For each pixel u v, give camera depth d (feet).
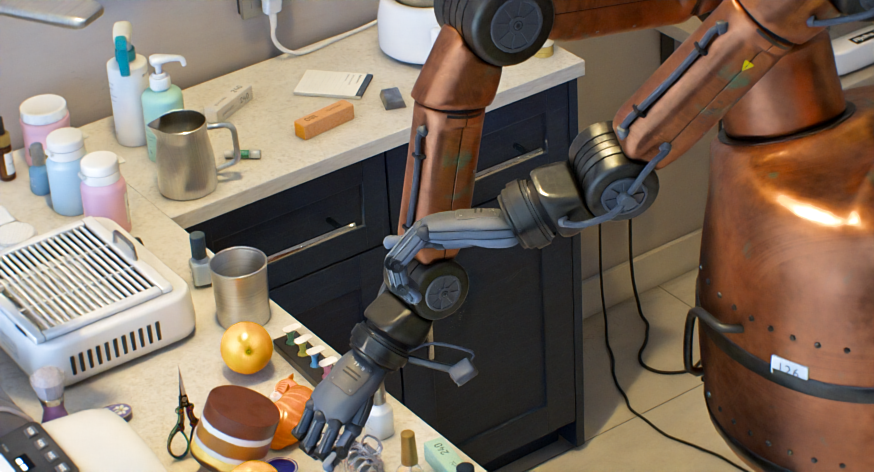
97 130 10.614
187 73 10.969
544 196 6.352
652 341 13.203
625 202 6.305
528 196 6.374
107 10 10.528
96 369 8.756
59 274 9.016
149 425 8.512
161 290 8.883
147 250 9.195
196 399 8.648
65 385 8.706
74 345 8.650
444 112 7.145
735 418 7.803
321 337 10.800
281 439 8.294
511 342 11.625
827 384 7.375
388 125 10.506
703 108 6.199
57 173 9.800
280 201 10.257
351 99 10.752
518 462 12.249
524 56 7.130
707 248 7.682
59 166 9.787
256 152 10.265
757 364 7.530
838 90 7.670
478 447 11.784
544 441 12.339
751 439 7.775
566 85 11.047
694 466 12.132
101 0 10.483
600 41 12.594
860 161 7.457
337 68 11.047
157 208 9.945
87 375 8.744
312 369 8.716
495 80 7.169
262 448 8.043
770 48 6.072
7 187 10.179
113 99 10.346
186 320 8.940
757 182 7.427
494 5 6.986
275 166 10.219
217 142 10.447
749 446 7.813
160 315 8.847
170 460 8.312
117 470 7.805
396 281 6.481
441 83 7.110
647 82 6.263
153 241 9.696
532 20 7.078
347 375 7.459
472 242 6.421
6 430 8.280
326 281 10.637
